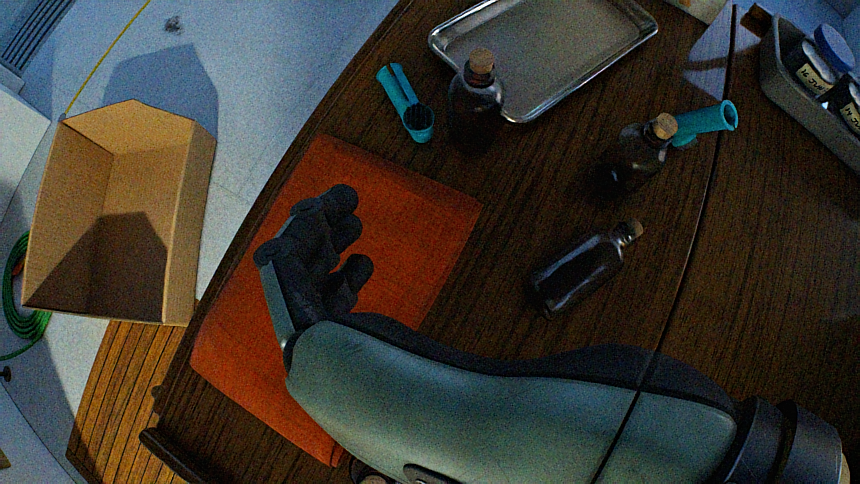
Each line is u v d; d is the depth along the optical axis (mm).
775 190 296
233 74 1205
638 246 291
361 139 318
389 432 75
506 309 286
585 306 284
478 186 305
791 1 1250
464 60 329
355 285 179
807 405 253
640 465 50
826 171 298
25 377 1016
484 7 325
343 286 173
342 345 83
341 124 321
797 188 296
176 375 310
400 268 287
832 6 1265
